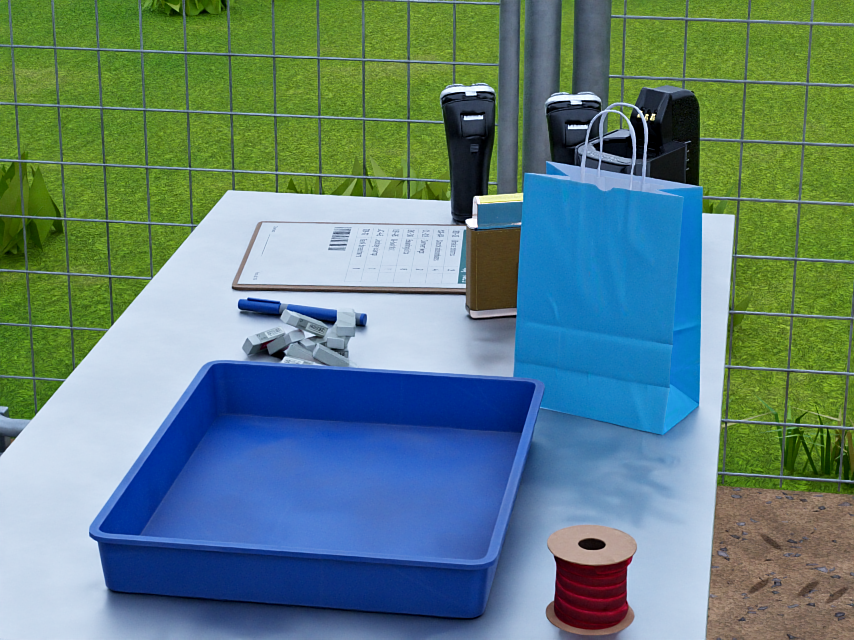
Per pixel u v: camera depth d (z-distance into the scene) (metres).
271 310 2.111
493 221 2.076
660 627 1.509
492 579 1.562
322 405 1.852
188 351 2.021
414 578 1.508
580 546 1.518
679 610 1.533
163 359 2.001
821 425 3.642
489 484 1.730
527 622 1.515
